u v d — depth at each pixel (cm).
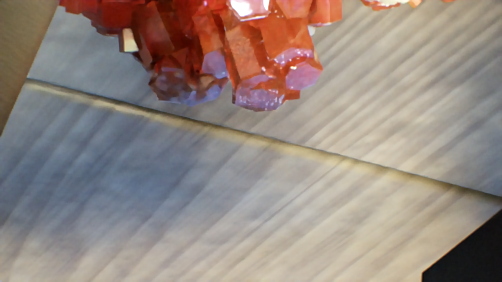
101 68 13.5
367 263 19.8
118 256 18.3
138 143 15.2
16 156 15.1
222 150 15.6
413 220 18.5
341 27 13.4
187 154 15.6
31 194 16.0
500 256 8.7
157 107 14.4
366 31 13.5
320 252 19.1
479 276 8.8
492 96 15.2
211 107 14.6
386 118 15.4
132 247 18.0
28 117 14.2
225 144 15.5
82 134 14.8
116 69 13.5
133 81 13.8
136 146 15.2
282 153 15.9
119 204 16.7
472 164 16.9
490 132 16.1
